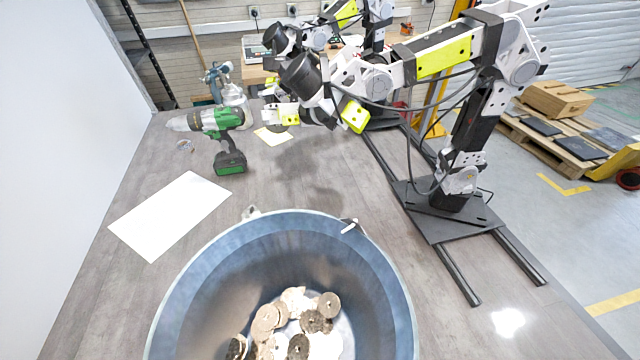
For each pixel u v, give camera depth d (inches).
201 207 28.20
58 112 24.26
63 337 19.12
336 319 19.40
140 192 30.15
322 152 35.04
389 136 37.51
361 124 16.56
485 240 24.40
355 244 15.05
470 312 19.77
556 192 75.87
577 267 58.77
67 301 21.06
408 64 14.04
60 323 19.84
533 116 95.23
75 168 24.94
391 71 14.57
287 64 18.43
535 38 13.99
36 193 20.53
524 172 82.53
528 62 14.37
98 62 31.81
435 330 18.92
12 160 19.19
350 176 31.38
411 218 26.50
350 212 27.26
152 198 29.36
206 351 13.88
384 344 13.05
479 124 17.73
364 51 15.46
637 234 64.80
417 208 25.65
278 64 23.64
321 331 18.35
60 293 20.87
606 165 73.40
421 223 24.77
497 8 14.44
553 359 17.48
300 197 29.00
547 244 63.27
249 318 18.84
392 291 12.86
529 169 83.52
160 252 24.19
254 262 17.07
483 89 18.13
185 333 12.59
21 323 17.63
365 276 15.31
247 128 39.97
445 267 22.50
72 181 24.28
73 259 22.70
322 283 19.98
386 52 15.82
